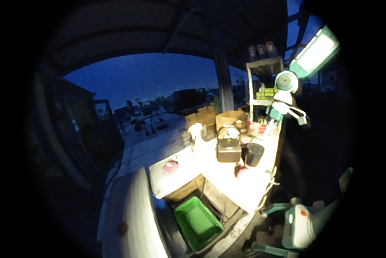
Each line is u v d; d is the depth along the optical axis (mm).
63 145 421
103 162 1590
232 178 288
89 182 707
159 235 182
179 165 773
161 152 1827
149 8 959
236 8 1141
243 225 335
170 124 4091
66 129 512
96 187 777
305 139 772
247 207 158
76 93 868
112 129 2253
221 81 1512
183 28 2178
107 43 1391
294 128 1214
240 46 3726
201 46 3631
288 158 718
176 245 251
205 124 2187
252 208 147
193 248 192
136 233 170
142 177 589
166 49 2971
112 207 280
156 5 933
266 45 409
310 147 577
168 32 2100
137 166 1419
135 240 133
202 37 2911
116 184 489
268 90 607
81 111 1353
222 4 1091
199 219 487
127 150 2169
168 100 7206
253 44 3002
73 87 751
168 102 7338
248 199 182
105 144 1820
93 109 1494
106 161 1634
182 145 1970
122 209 289
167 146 2054
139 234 169
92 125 1590
